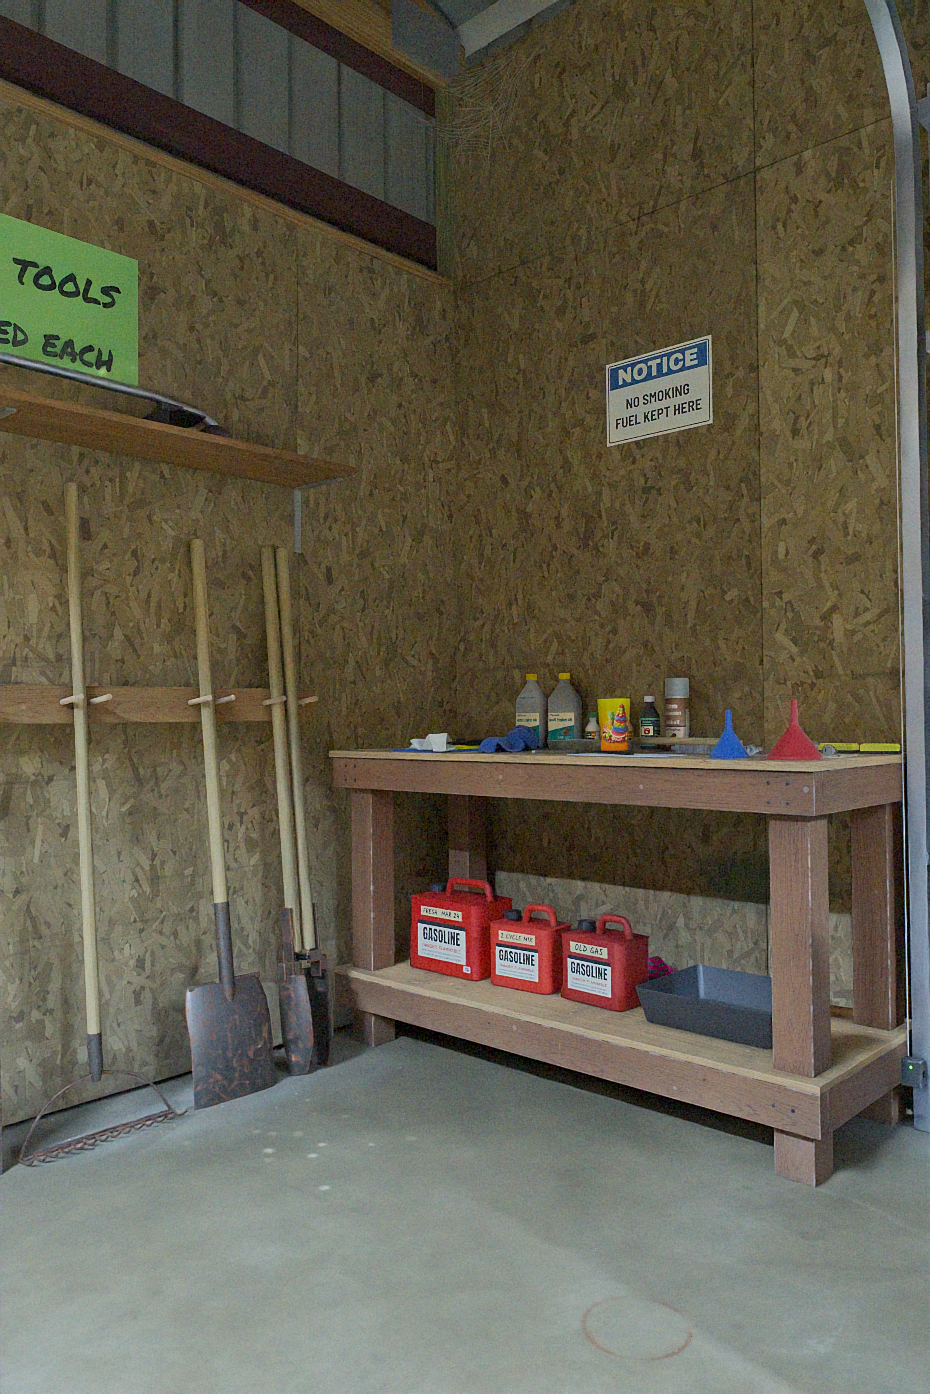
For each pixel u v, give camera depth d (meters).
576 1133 2.341
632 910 3.039
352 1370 1.498
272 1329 1.601
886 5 2.266
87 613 2.558
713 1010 2.310
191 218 2.803
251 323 2.941
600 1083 2.658
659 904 2.975
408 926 3.340
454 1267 1.776
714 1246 1.838
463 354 3.534
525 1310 1.645
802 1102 2.038
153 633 2.691
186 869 2.747
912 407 2.360
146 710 2.589
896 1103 2.378
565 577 3.222
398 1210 1.983
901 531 2.515
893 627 2.526
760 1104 2.099
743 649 2.802
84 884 2.392
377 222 3.448
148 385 2.696
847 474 2.609
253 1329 1.601
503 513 3.401
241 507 2.901
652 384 3.008
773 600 2.743
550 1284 1.720
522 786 2.541
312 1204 2.011
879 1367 1.494
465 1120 2.423
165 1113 2.466
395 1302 1.671
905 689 2.364
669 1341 1.560
